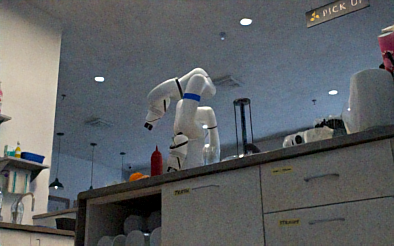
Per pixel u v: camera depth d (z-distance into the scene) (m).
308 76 5.880
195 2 4.403
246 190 1.741
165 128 7.484
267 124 7.411
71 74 5.700
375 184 1.478
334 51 5.311
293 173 1.650
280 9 4.535
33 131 4.091
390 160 1.471
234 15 4.613
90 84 5.964
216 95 6.353
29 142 4.034
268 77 5.883
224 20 4.690
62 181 8.439
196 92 2.170
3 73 3.985
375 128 1.505
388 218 1.430
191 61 5.459
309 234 1.559
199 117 2.522
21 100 4.066
